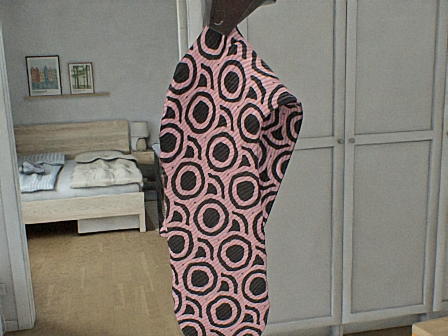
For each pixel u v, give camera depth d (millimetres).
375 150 2266
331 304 2377
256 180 351
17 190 2612
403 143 2284
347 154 2232
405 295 2444
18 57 5969
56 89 6067
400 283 2426
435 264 2428
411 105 2254
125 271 3537
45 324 2770
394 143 2276
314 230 2288
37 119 6145
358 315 2405
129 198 4431
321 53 2133
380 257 2378
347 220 2295
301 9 2081
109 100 6255
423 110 2270
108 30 6092
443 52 2219
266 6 2053
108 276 3456
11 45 5930
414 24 2182
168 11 6174
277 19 2071
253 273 367
